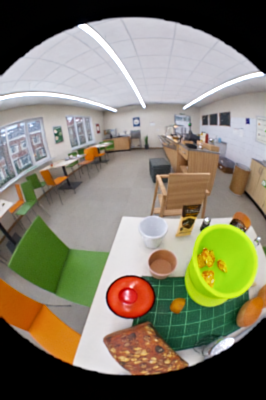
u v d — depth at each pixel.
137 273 0.331
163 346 0.059
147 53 0.695
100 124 5.486
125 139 5.754
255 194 1.303
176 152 2.173
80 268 0.580
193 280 0.205
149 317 0.187
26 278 0.260
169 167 2.230
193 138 1.950
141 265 0.356
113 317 0.192
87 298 0.409
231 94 1.314
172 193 0.691
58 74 0.778
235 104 1.484
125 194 2.171
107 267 0.356
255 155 1.446
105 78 1.593
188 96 2.860
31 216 1.781
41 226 0.509
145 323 0.144
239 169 1.507
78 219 1.663
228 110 1.986
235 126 1.971
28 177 1.692
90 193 2.347
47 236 0.535
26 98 0.886
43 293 0.596
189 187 0.658
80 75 1.147
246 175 1.414
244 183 1.515
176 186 0.660
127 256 0.394
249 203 1.438
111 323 0.172
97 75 1.359
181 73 1.272
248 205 1.402
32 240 0.411
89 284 0.490
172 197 0.708
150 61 0.964
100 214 1.735
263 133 0.894
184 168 1.996
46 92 1.005
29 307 0.174
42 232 0.504
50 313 0.247
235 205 1.494
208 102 2.922
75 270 0.563
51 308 0.473
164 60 0.870
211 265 0.274
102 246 1.229
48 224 1.574
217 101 2.373
